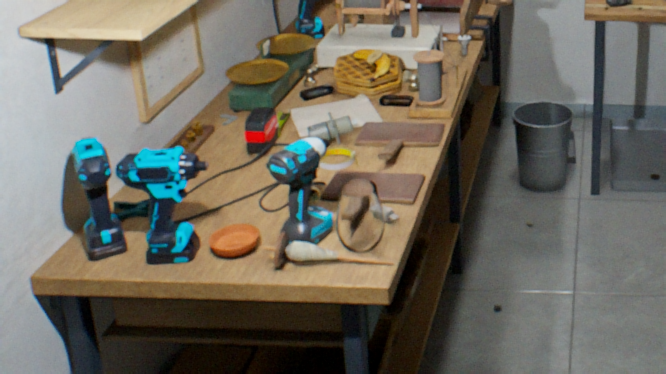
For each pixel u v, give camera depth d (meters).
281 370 2.217
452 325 2.735
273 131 2.095
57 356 1.696
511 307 2.825
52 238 1.670
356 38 2.593
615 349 2.651
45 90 1.636
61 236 1.698
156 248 1.635
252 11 2.604
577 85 4.125
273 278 1.615
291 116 2.246
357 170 2.000
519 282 2.951
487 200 3.440
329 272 1.636
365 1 2.576
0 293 1.527
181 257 1.645
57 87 1.668
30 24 1.562
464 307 2.819
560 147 3.456
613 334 2.715
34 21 1.577
